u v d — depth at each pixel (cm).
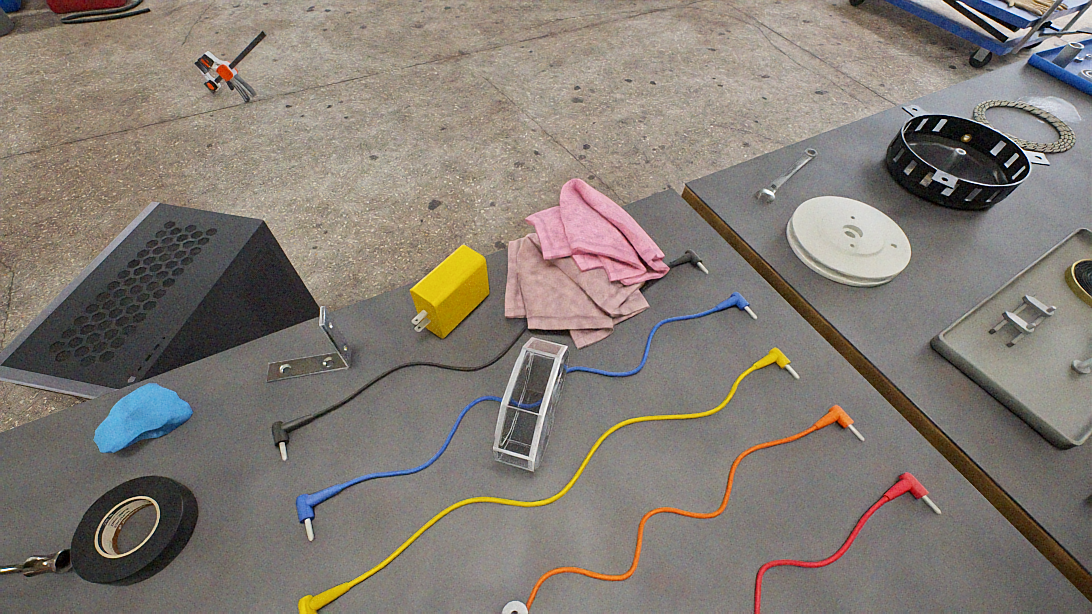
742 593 33.9
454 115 218.4
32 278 157.3
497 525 36.0
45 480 37.0
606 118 220.4
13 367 85.2
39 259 162.1
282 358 43.9
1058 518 37.5
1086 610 33.9
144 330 90.4
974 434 41.4
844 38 274.0
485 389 42.6
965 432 41.5
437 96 227.2
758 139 214.1
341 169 194.0
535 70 243.7
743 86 240.3
